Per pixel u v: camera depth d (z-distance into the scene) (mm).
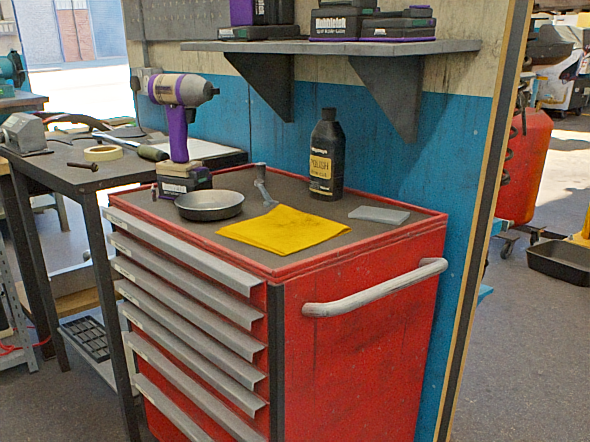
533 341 2389
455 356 1298
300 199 1270
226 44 1168
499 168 1093
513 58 978
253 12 1187
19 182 1888
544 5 3586
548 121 2899
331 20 1002
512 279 2954
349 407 1179
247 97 1543
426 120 1114
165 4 1672
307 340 1004
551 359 2260
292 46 1018
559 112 7967
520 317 2582
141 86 1907
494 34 947
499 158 1078
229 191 1223
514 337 2424
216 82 1633
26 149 1677
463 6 974
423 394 1383
